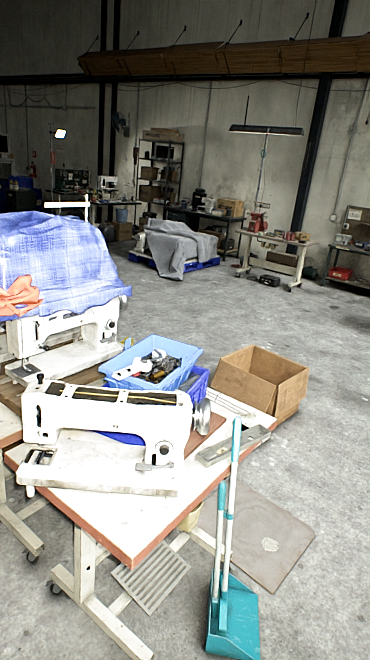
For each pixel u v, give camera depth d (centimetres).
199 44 753.1
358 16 614.5
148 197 881.1
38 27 1015.2
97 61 885.2
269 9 686.5
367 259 689.6
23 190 953.7
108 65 877.9
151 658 144.9
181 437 113.2
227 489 236.3
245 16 712.5
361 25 615.0
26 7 1023.2
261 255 804.2
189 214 811.4
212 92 782.9
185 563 177.9
